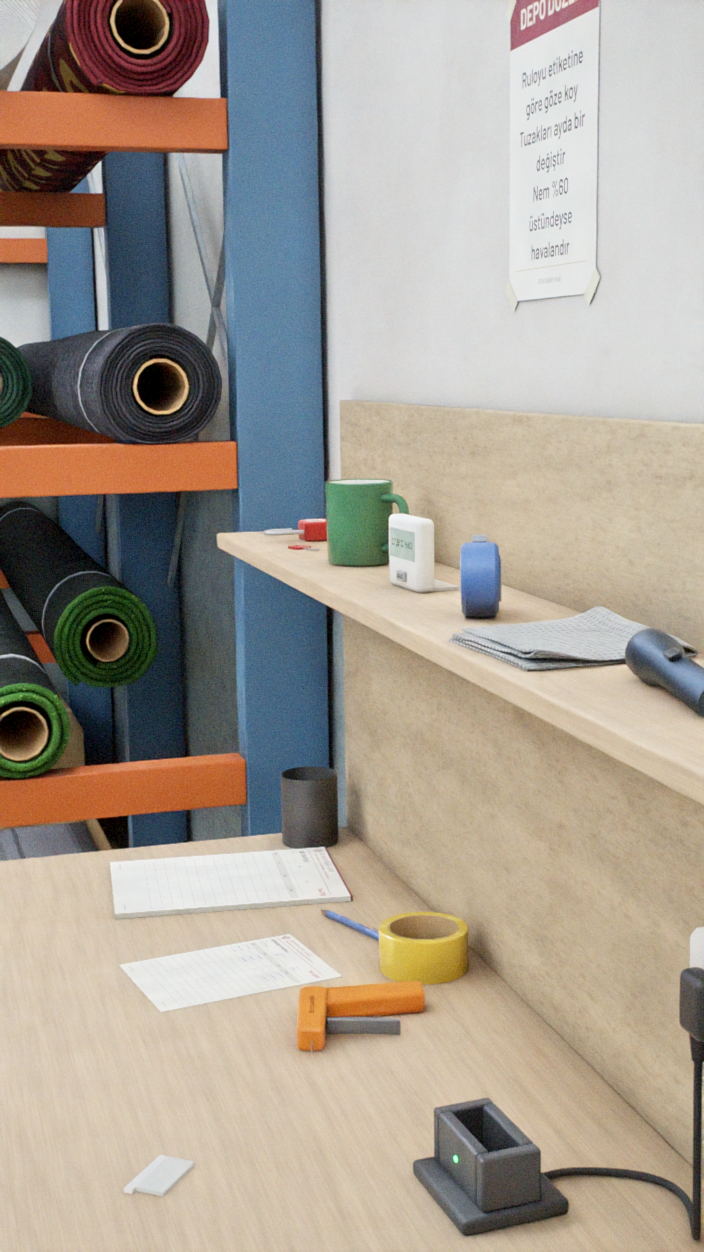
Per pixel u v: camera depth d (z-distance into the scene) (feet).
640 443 4.427
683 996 3.927
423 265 6.284
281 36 7.391
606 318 4.735
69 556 11.227
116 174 11.375
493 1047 5.188
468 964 5.898
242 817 8.089
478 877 5.916
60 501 15.809
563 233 4.980
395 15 6.427
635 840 4.614
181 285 11.286
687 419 4.296
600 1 4.652
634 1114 4.720
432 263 6.181
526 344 5.332
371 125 6.819
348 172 7.188
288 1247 4.045
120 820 16.431
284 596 7.816
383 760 7.002
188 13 7.255
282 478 7.720
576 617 4.486
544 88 5.054
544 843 5.278
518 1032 5.300
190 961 5.962
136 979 5.798
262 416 7.645
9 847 13.505
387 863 7.041
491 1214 4.100
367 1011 5.416
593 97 4.720
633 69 4.478
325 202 7.582
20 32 7.044
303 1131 4.645
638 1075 4.697
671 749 3.148
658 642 3.714
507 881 5.630
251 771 7.910
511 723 5.497
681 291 4.286
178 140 7.350
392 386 6.761
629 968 4.709
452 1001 5.562
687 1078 4.397
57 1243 4.083
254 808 7.945
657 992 4.540
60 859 7.227
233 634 10.300
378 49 6.664
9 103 7.120
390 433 6.612
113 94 7.246
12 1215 4.221
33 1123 4.725
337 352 7.543
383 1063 5.082
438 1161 4.369
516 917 5.567
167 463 7.568
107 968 5.917
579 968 5.065
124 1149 4.559
